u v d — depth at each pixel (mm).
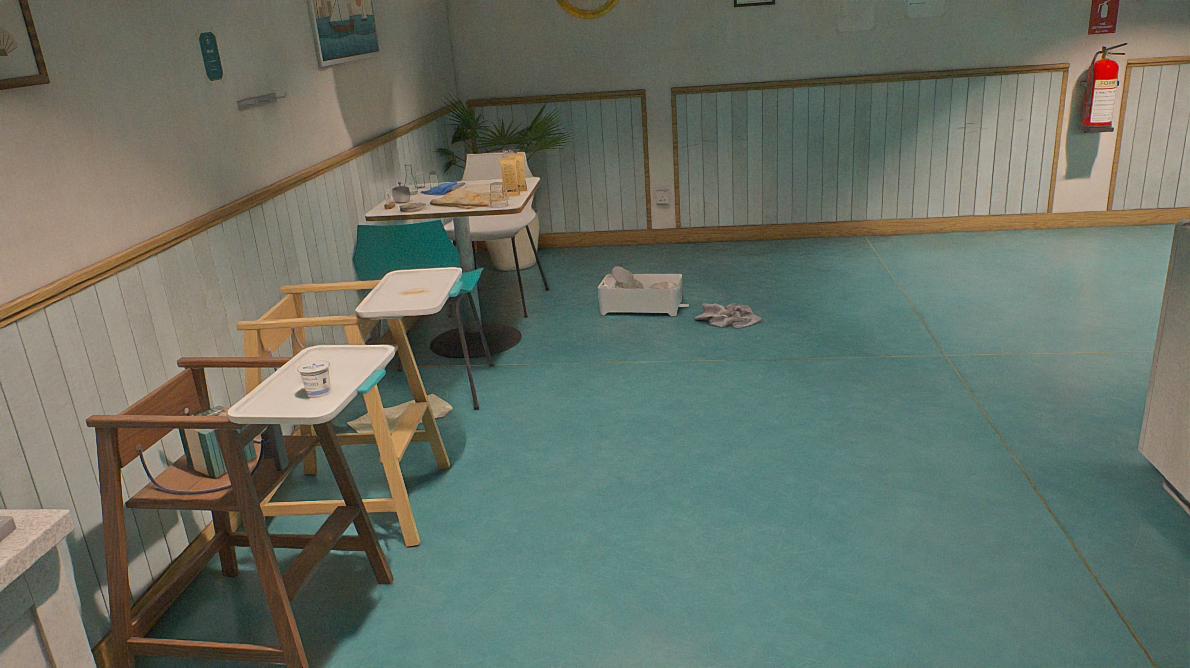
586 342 4334
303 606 2534
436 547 2766
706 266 5391
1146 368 3615
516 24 5572
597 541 2734
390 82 4540
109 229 2376
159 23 2618
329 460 2425
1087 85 5236
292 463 2245
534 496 3011
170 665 2339
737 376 3826
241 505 2027
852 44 5391
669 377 3867
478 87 5739
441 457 3212
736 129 5642
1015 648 2179
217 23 2932
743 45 5464
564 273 5465
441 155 5214
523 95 5725
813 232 5814
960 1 5239
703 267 5376
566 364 4089
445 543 2783
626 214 5921
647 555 2648
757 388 3697
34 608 1300
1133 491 2786
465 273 3938
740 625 2328
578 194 5910
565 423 3516
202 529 2762
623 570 2587
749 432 3336
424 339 4536
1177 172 5435
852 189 5696
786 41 5427
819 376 3766
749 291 4889
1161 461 2700
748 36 5442
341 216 3871
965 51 5333
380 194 4343
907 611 2333
